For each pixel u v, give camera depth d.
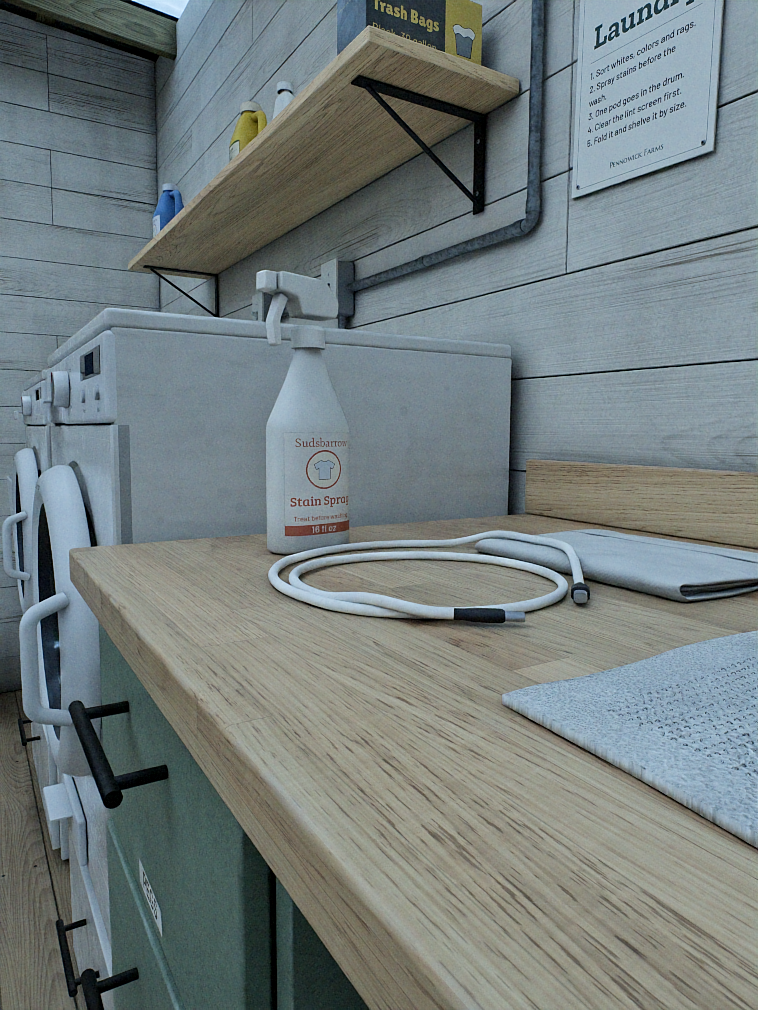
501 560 0.618
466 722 0.288
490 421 1.014
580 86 0.912
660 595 0.504
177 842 0.450
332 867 0.198
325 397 0.675
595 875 0.189
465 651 0.381
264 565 0.616
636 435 0.870
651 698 0.301
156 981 0.530
